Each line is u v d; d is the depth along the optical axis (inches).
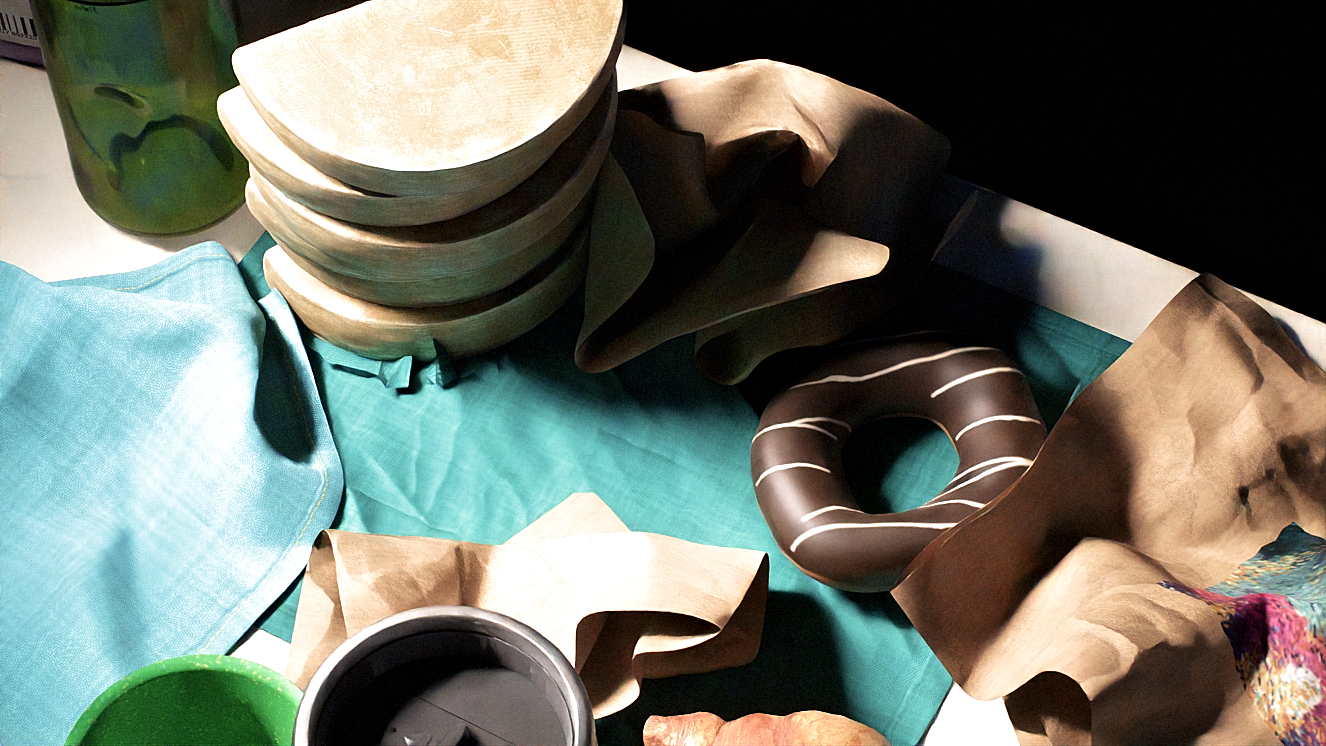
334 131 38.68
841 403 42.08
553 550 41.31
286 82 38.83
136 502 42.41
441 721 33.63
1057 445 41.50
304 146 38.86
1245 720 39.14
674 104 44.49
